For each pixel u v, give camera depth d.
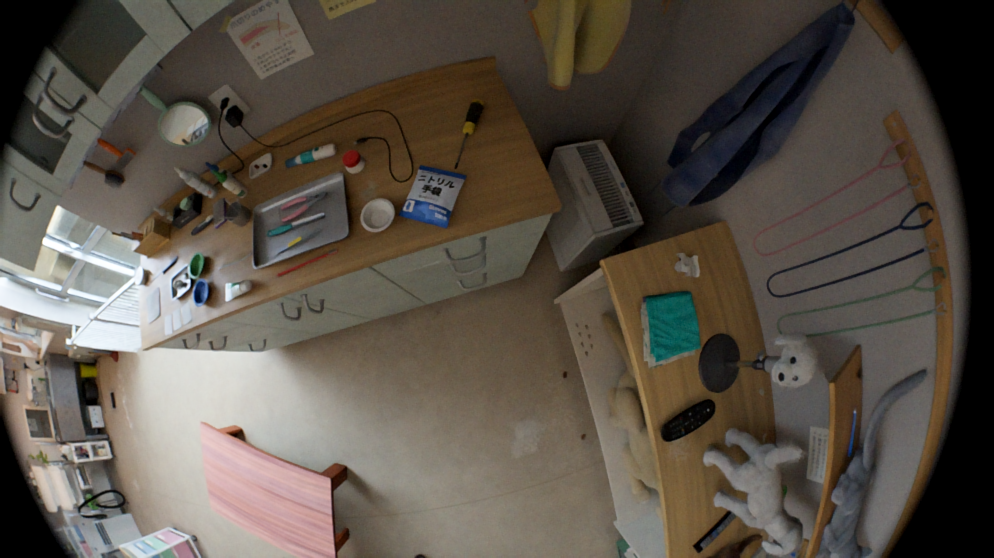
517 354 1.405
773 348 0.639
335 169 0.677
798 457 0.311
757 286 0.685
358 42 0.537
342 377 1.404
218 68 0.408
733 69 0.489
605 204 0.989
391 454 1.323
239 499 1.009
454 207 0.643
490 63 0.705
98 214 0.462
